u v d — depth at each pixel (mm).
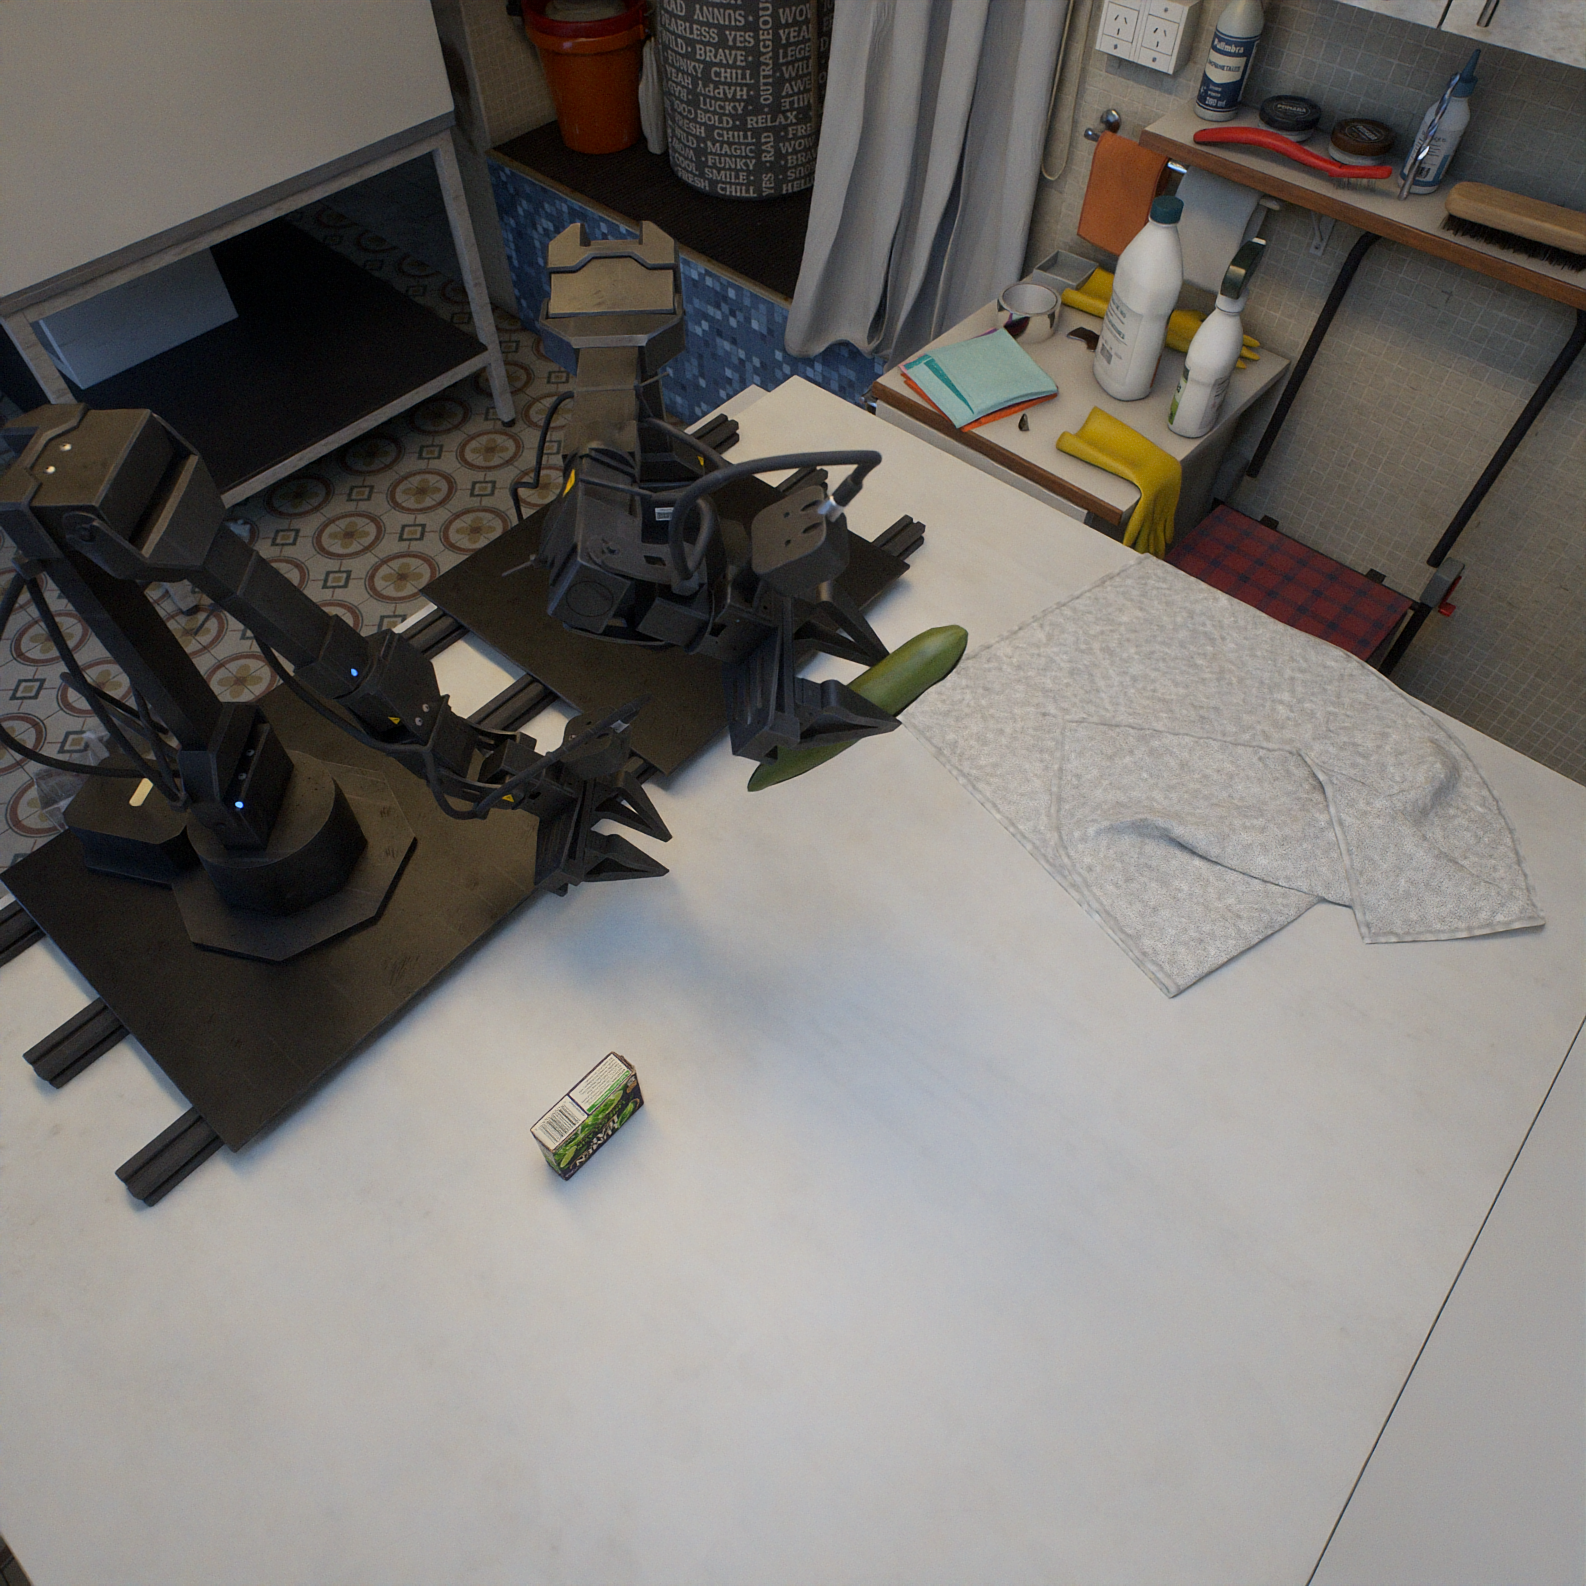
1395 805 1069
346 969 957
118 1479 773
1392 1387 805
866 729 713
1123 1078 939
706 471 1334
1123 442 1486
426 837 1035
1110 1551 749
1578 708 1646
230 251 2772
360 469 2636
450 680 1193
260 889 941
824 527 588
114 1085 935
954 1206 879
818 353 2181
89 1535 755
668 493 661
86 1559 747
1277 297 1578
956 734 1145
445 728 864
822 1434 788
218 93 1834
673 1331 827
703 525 636
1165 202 1380
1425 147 1264
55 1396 802
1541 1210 785
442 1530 755
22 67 1633
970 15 1562
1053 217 1740
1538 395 1380
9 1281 847
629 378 752
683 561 603
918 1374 810
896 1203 880
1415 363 1506
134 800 993
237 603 729
